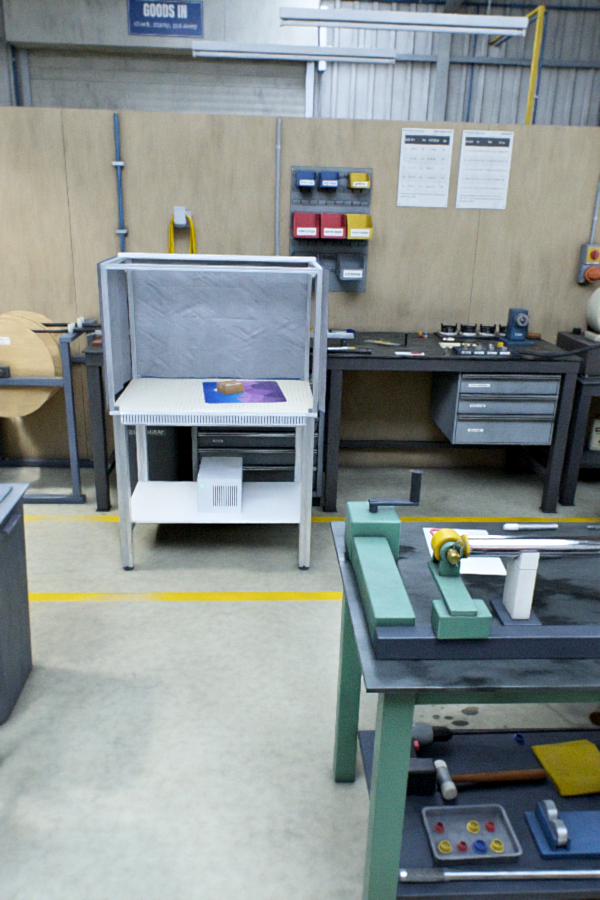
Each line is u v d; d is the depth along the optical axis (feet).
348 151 13.179
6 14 21.274
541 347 13.138
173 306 11.388
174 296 11.341
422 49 23.369
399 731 4.365
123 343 11.194
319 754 7.258
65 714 7.720
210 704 7.935
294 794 6.758
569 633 4.427
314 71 23.362
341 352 12.083
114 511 12.768
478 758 6.398
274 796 6.728
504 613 4.856
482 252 13.913
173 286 11.289
